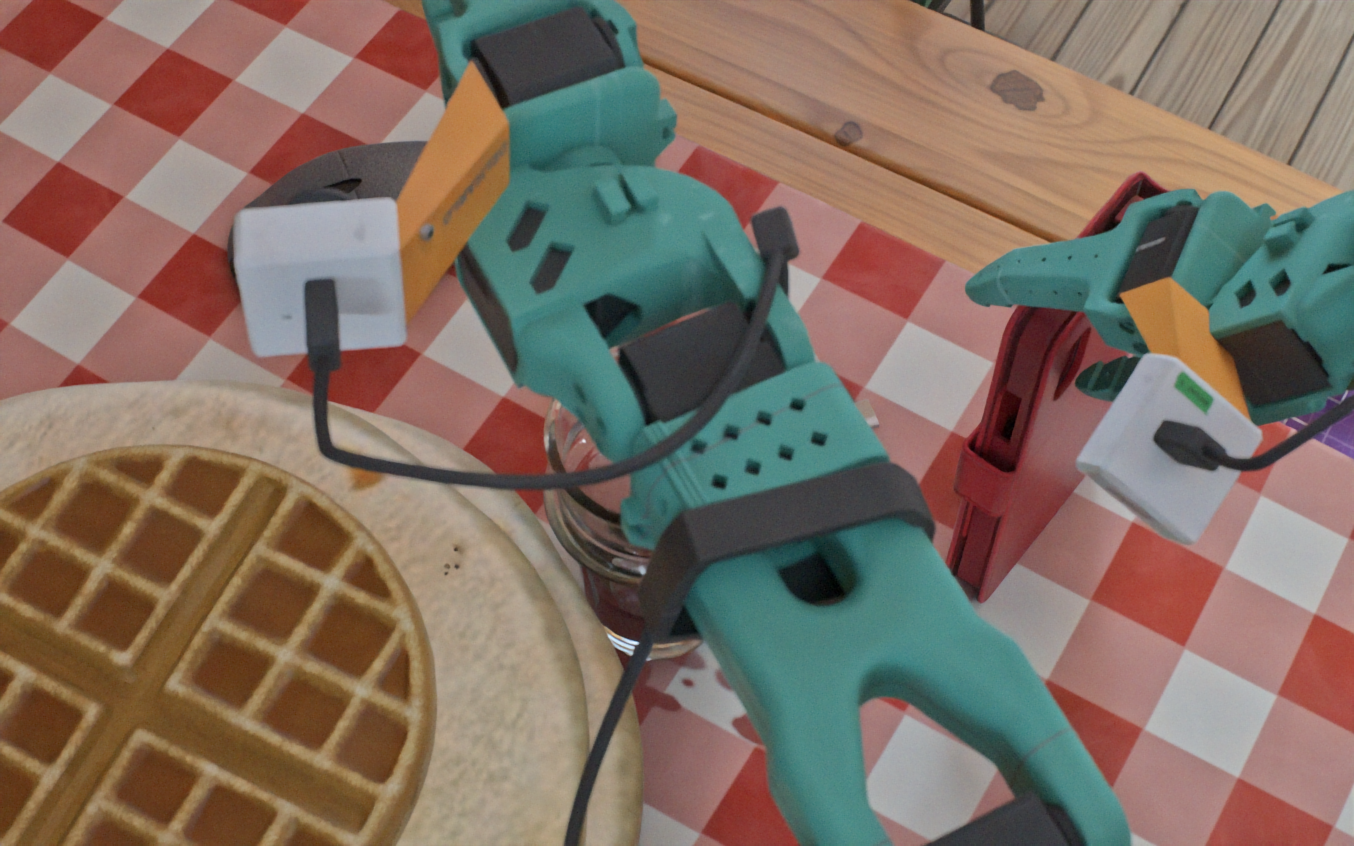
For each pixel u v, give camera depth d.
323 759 0.563
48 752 0.563
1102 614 0.761
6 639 0.585
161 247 0.847
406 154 0.838
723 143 1.261
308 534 0.604
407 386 0.811
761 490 0.440
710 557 0.428
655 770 0.724
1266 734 0.734
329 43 0.911
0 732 0.566
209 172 0.870
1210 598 0.765
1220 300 0.554
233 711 0.571
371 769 0.563
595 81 0.484
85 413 0.668
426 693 0.576
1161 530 0.520
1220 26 1.945
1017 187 1.246
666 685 0.742
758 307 0.462
